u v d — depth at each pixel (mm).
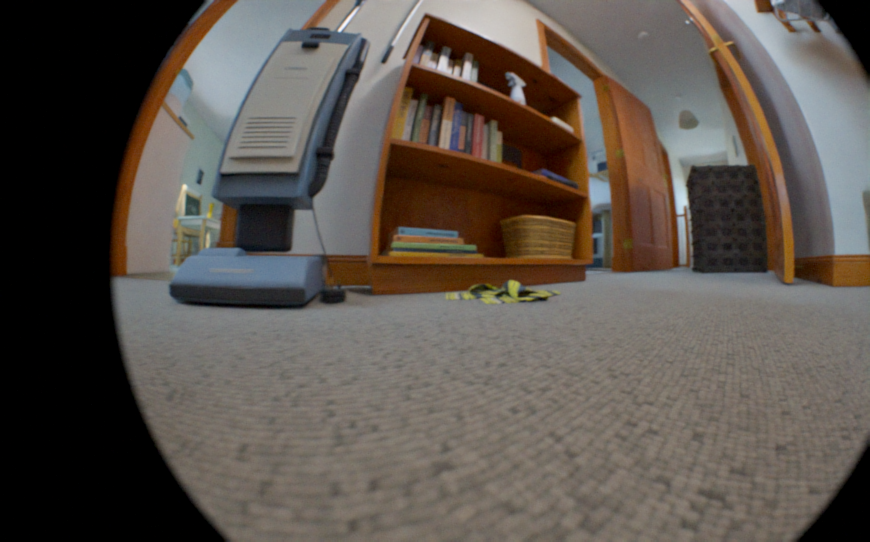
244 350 84
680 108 2272
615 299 417
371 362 131
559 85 818
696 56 1251
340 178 549
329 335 166
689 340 159
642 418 76
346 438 56
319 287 361
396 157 500
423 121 553
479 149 656
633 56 1610
